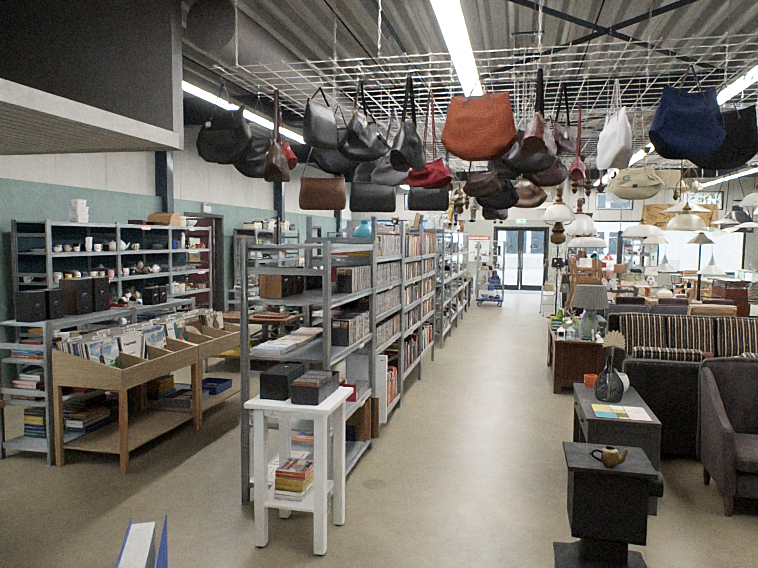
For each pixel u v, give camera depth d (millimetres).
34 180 7557
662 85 8229
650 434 3833
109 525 3662
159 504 3955
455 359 8802
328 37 6778
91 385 4453
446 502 4027
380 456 4863
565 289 13304
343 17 6193
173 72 4385
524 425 5711
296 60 5576
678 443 4759
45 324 4494
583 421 4141
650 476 2526
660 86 8236
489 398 6666
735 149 3504
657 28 6759
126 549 1193
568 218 5907
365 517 3799
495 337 10808
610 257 13601
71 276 7264
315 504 3308
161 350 5084
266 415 3345
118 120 3772
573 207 19842
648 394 4787
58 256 6999
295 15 6354
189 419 5795
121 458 4440
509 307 15588
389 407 5713
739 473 3805
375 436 4952
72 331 7493
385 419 5216
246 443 3957
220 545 3438
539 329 11822
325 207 4622
